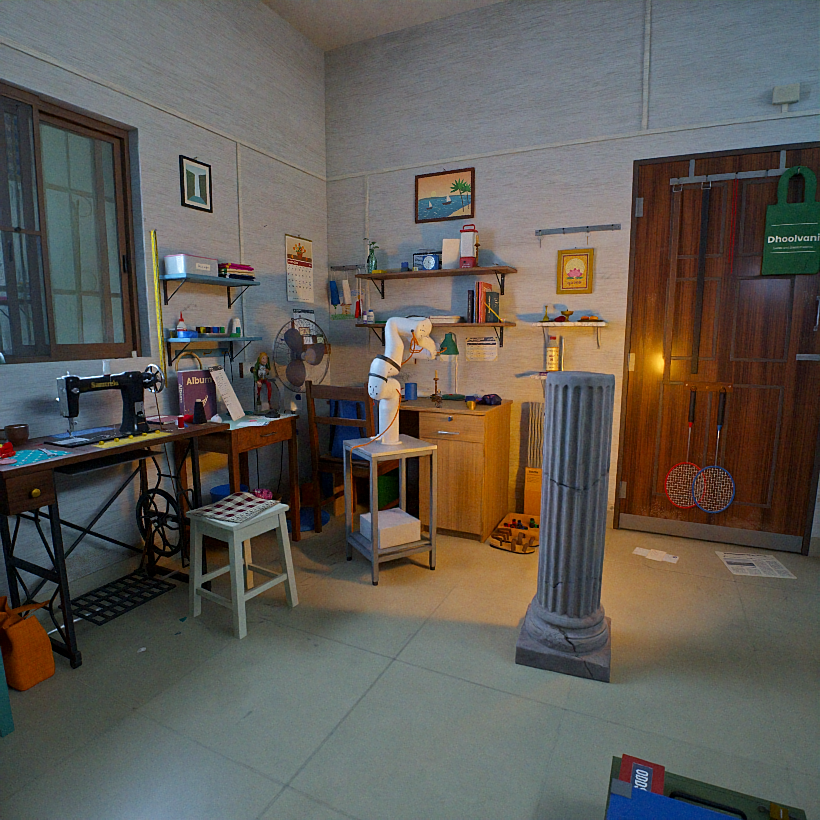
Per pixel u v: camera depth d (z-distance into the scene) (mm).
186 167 2520
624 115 2720
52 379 2031
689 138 2604
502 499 3169
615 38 2681
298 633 1986
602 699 1609
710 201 2606
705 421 2763
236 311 2916
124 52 2181
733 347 2651
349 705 1592
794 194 2442
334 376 3781
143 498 2271
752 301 2588
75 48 1991
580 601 1739
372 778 1318
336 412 2909
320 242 3577
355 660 1820
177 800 1239
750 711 1533
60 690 1628
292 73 3179
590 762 1362
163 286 2467
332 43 3348
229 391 2695
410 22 3116
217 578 2435
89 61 2048
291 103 3194
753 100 2456
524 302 3103
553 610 1780
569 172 2885
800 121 2385
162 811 1207
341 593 2302
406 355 3460
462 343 3313
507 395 3231
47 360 2044
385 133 3338
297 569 2538
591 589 1741
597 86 2755
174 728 1481
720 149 2551
